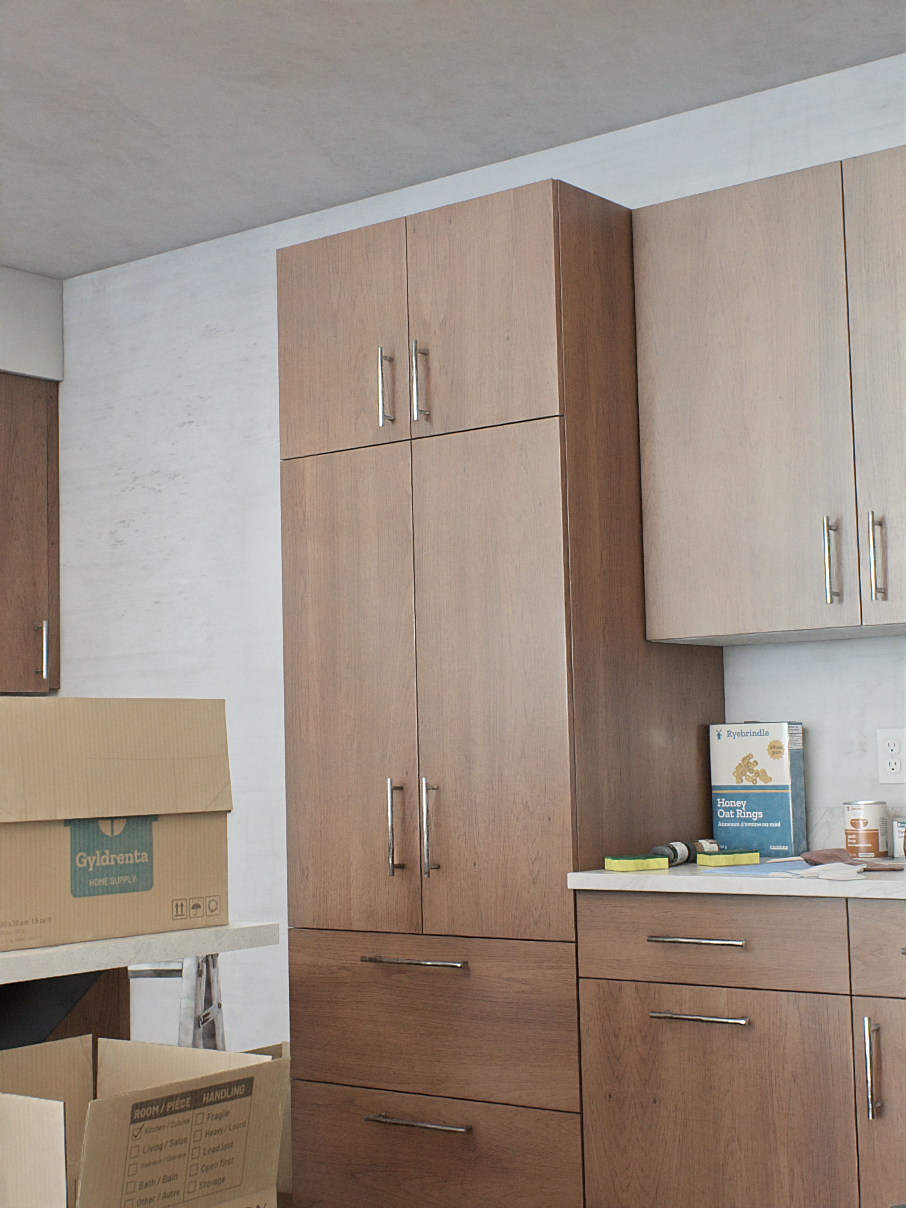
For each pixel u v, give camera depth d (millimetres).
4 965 2203
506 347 3678
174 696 5103
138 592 5215
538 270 3639
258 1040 4840
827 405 3552
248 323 5000
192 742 2539
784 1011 3226
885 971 3114
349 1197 3816
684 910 3360
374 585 3860
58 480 5447
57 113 4082
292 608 4001
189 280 5152
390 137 4295
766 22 3669
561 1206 3492
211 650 5023
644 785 3741
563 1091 3503
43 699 2354
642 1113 3393
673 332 3776
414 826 3760
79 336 5430
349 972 3848
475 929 3651
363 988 3822
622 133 4277
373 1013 3802
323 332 3987
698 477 3721
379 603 3849
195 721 2549
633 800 3704
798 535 3576
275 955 4818
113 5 3507
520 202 3675
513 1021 3583
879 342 3492
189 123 4167
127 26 3609
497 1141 3592
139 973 3604
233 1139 2101
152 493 5200
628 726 3709
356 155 4418
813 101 3975
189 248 5159
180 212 4841
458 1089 3657
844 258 3546
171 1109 2013
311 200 4766
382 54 3786
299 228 4900
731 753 3894
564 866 3528
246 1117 2115
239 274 5031
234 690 4961
